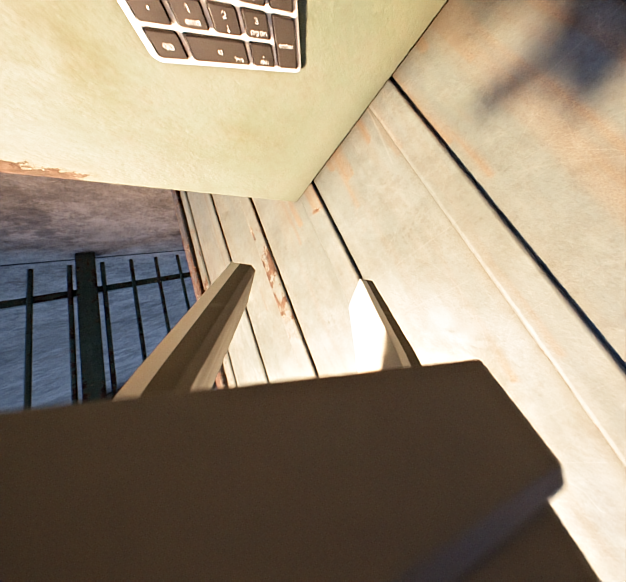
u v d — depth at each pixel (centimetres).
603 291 15.3
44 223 102.1
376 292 9.5
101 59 12.5
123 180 18.7
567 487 16.9
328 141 27.1
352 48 19.1
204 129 18.6
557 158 16.5
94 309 116.8
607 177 15.0
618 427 14.7
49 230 105.9
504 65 18.3
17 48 10.9
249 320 48.2
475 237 19.5
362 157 27.8
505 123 18.4
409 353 6.3
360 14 17.3
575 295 16.2
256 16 13.7
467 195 19.8
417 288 23.9
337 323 31.7
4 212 90.6
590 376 15.4
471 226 19.7
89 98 13.6
